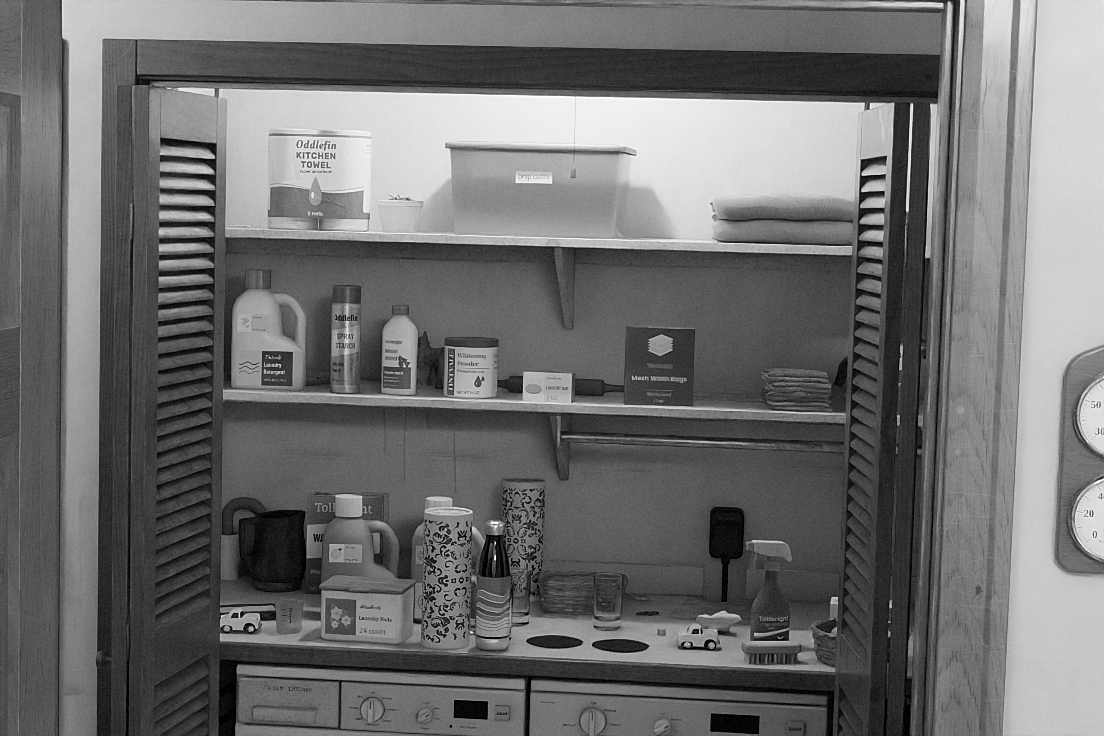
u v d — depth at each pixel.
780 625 3.967
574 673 3.816
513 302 4.529
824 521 4.498
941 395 1.970
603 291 4.506
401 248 4.525
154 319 3.417
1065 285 1.939
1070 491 1.939
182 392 3.572
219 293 3.719
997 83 1.917
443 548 3.863
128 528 3.426
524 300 4.526
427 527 3.879
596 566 4.509
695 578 4.488
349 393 4.221
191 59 3.631
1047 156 1.930
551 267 4.514
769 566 3.964
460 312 4.544
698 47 3.551
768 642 3.848
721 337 4.487
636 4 2.000
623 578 4.308
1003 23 1.911
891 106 3.251
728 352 4.489
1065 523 1.942
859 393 3.552
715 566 4.532
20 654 1.953
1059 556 1.945
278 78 3.624
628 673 3.805
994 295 1.933
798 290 4.461
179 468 3.586
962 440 1.948
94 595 3.750
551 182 4.134
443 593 3.870
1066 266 1.937
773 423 4.491
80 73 3.670
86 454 3.729
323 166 4.220
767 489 4.505
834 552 4.501
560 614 4.247
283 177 4.224
